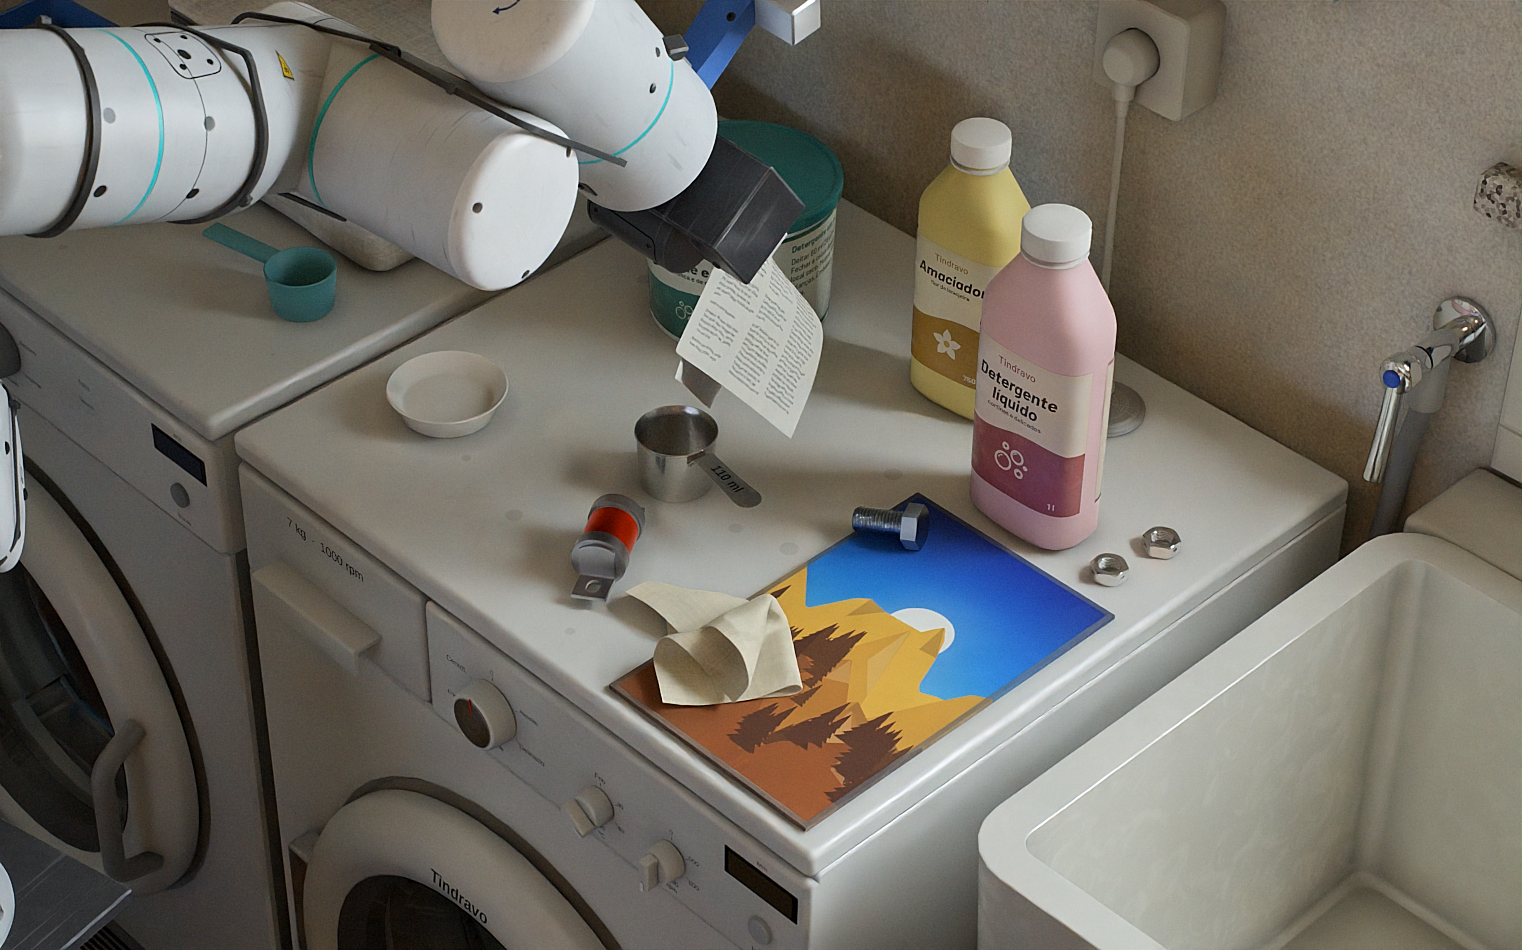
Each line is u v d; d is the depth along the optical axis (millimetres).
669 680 2059
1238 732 2100
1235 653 2088
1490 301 2187
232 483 2339
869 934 2045
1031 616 2124
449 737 2240
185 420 2317
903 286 2439
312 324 2390
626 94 1746
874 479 2247
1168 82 2264
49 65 1564
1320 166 2249
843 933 2020
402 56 1759
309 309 2382
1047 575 2158
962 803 2055
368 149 1720
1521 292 2163
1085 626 2116
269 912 2609
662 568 2166
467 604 2135
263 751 2507
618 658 2091
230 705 2483
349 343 2371
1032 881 1919
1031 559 2178
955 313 2251
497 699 2140
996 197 2190
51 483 2576
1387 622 2192
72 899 2096
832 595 2139
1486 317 2191
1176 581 2161
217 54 1664
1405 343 2263
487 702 2137
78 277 2436
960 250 2217
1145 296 2443
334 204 1758
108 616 2518
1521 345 2178
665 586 2131
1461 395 2245
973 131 2186
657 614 2127
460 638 2155
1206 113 2309
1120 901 2082
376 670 2279
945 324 2263
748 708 2048
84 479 2502
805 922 1983
